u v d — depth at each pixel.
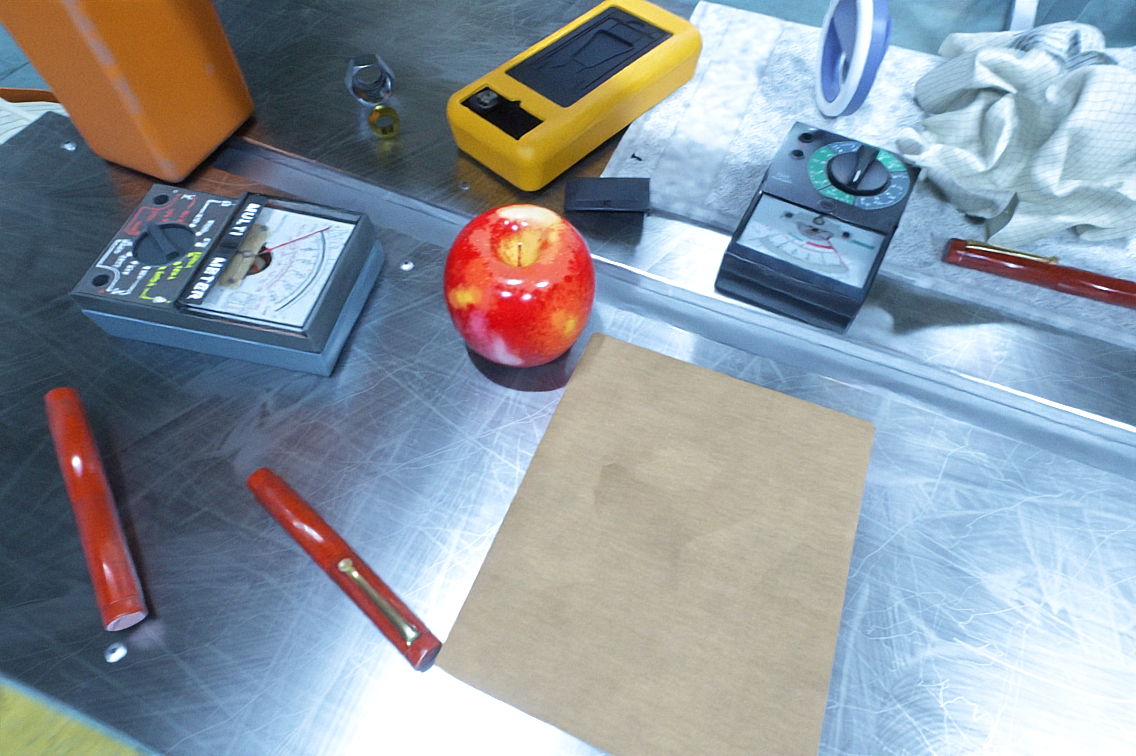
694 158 0.495
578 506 0.356
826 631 0.325
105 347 0.404
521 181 0.466
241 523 0.350
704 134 0.509
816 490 0.364
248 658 0.317
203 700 0.308
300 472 0.365
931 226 0.463
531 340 0.352
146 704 0.307
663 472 0.367
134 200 0.467
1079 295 0.427
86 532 0.325
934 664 0.321
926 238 0.457
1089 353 0.416
